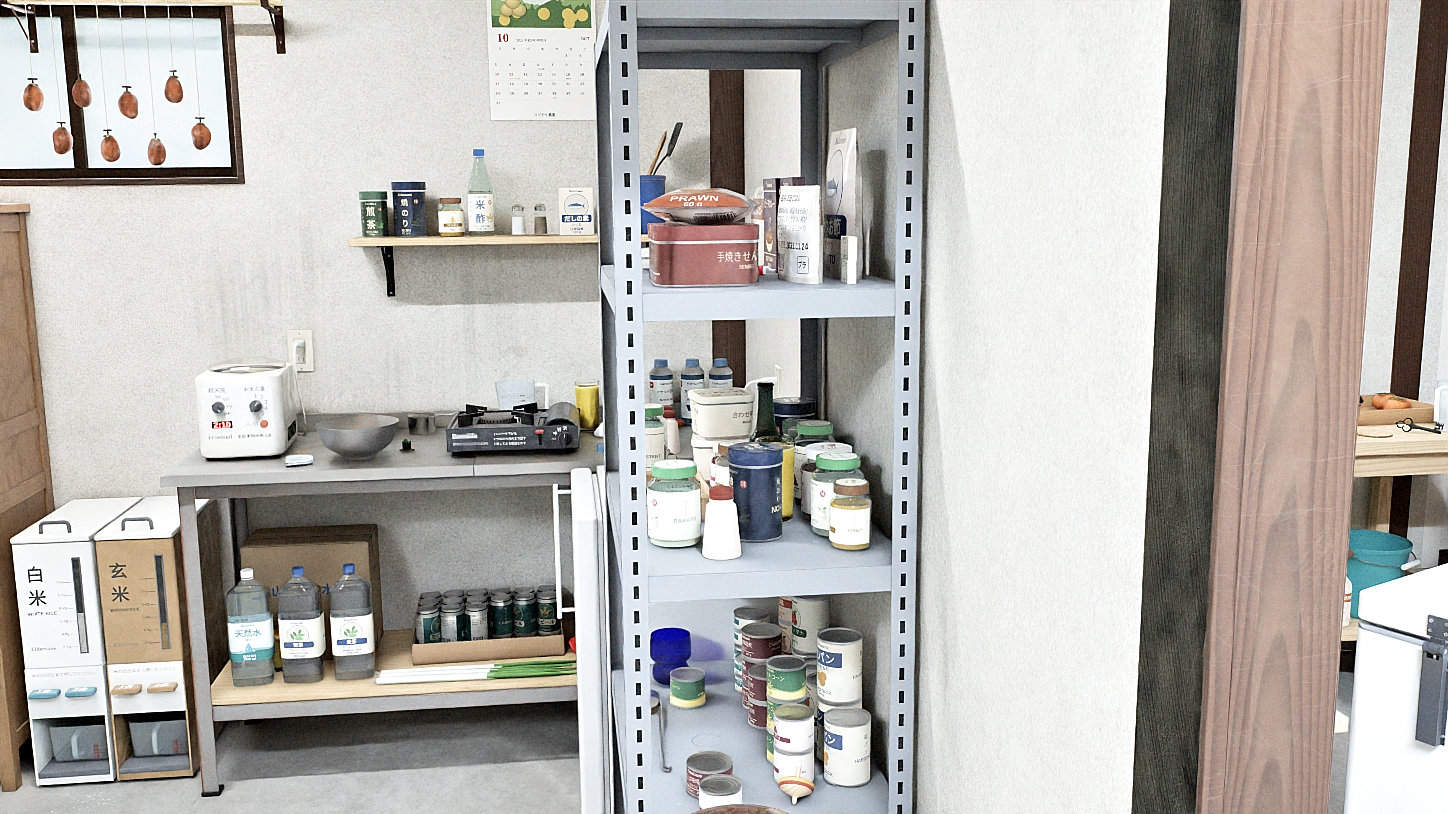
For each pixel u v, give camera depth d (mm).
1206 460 1073
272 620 3320
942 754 1872
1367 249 1036
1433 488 4115
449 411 3655
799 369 2910
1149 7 1150
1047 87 1394
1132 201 1197
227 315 3557
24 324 3429
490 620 3603
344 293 3587
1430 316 4014
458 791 3250
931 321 1859
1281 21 995
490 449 3247
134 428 3577
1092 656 1321
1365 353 4007
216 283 3540
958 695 1785
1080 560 1344
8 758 3257
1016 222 1501
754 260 1922
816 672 2342
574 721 3673
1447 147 3927
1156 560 1170
